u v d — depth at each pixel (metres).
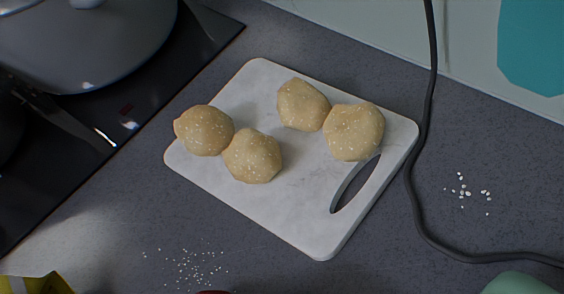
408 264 0.350
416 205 0.363
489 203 0.359
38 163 0.478
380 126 0.369
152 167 0.450
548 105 0.371
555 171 0.360
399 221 0.368
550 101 0.365
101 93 0.509
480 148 0.383
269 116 0.434
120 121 0.483
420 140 0.391
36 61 0.457
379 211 0.376
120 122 0.482
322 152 0.401
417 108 0.416
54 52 0.451
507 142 0.381
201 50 0.509
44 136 0.495
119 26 0.466
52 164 0.473
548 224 0.342
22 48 0.442
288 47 0.489
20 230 0.440
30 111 0.518
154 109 0.481
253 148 0.368
